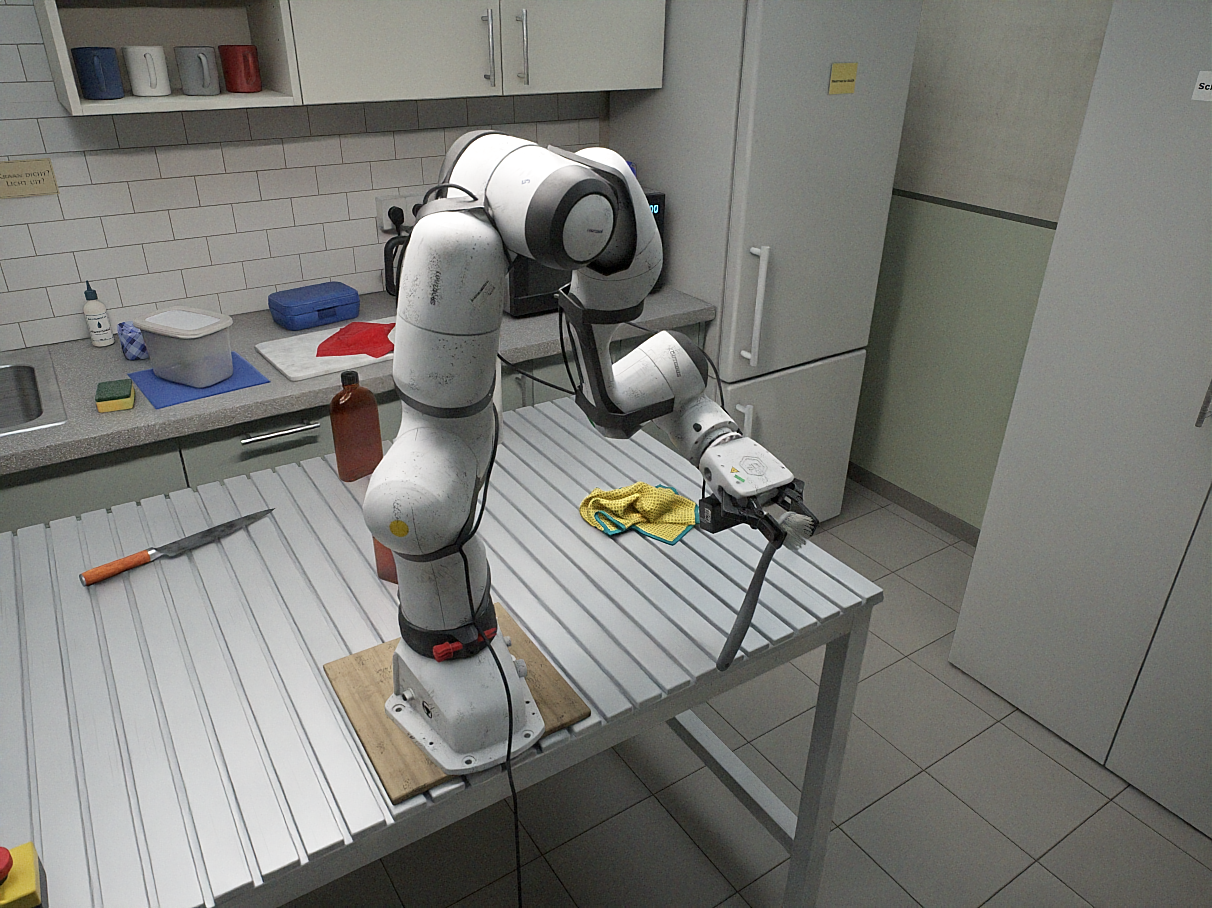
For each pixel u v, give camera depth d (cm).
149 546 150.1
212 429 185.4
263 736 110.5
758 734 224.2
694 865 189.9
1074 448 201.0
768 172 230.4
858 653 145.6
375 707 113.6
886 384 319.5
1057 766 216.1
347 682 117.6
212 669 121.3
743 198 229.8
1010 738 224.1
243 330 223.3
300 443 197.7
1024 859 192.4
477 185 89.2
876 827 199.3
